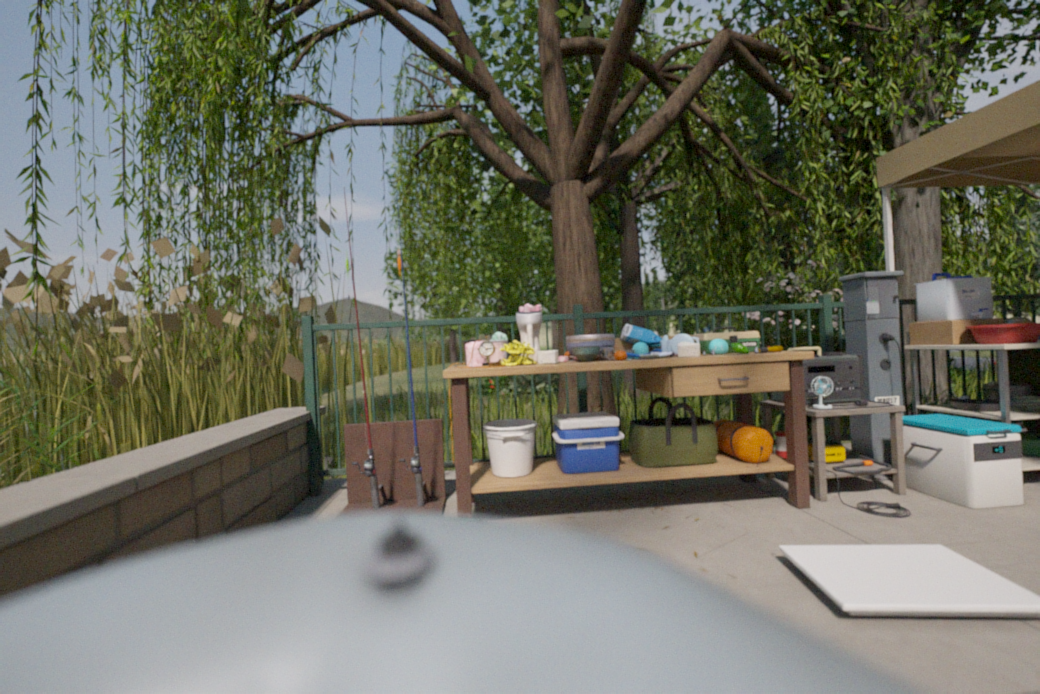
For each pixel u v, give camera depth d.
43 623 0.339
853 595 1.439
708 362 2.281
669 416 2.431
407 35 4.174
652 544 2.026
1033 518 2.104
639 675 0.277
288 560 0.410
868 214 5.822
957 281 2.748
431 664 0.323
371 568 0.373
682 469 2.391
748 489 2.691
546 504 2.603
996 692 1.121
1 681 0.295
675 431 2.445
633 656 0.290
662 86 5.479
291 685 0.327
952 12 4.896
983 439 2.244
